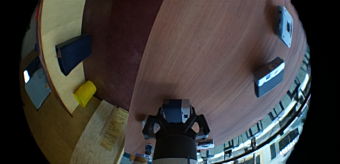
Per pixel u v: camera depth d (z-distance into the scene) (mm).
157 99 304
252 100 234
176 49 206
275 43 118
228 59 190
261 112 255
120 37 1324
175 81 253
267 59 152
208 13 149
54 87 937
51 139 671
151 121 205
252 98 230
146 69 250
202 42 185
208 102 272
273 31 105
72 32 1105
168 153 108
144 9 1044
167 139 134
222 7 133
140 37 1280
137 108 359
